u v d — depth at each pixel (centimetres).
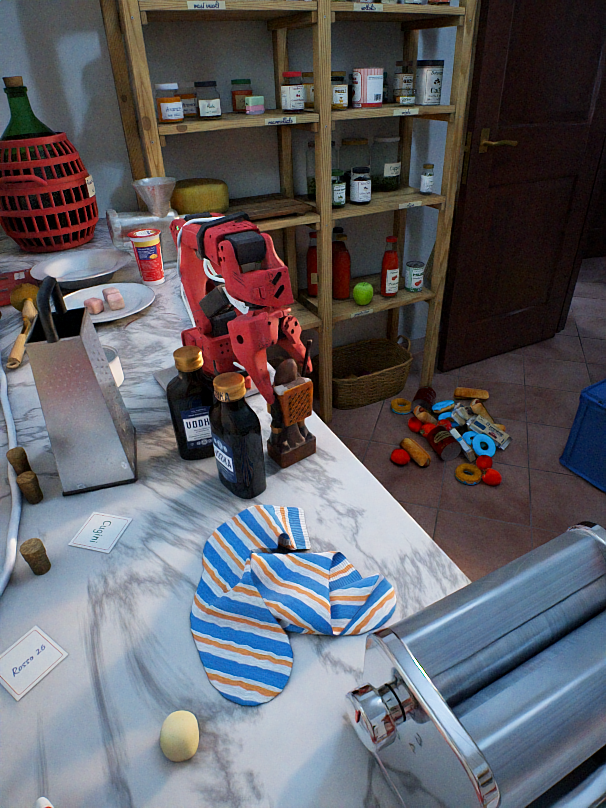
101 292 106.2
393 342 240.0
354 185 173.7
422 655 27.1
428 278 241.2
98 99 149.8
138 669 40.6
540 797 31.0
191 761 34.9
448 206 188.6
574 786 31.4
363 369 237.9
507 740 23.0
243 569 48.4
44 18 134.2
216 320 63.0
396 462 191.4
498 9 166.9
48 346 49.2
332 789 33.3
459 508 173.7
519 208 217.2
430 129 205.7
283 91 148.2
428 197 185.3
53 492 58.1
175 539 51.9
